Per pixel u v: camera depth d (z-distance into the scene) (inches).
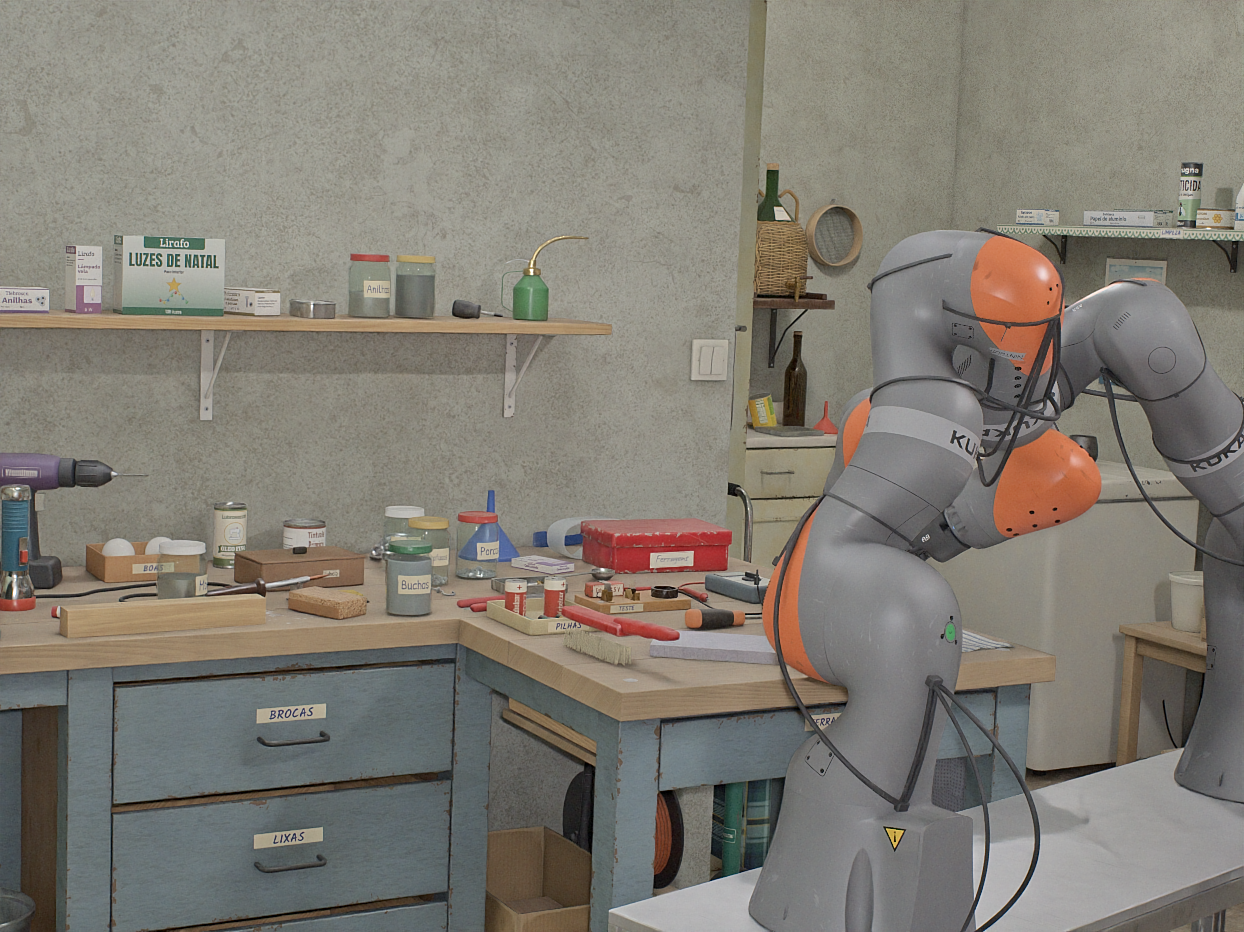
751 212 179.81
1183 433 111.77
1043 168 255.15
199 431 139.19
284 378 141.69
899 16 263.81
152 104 134.98
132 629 114.85
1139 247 240.33
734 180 157.49
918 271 94.08
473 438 149.29
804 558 91.67
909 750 89.43
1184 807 114.22
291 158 140.05
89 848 115.27
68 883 114.92
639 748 107.47
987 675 116.95
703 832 163.34
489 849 143.57
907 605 88.24
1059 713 222.29
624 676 109.03
